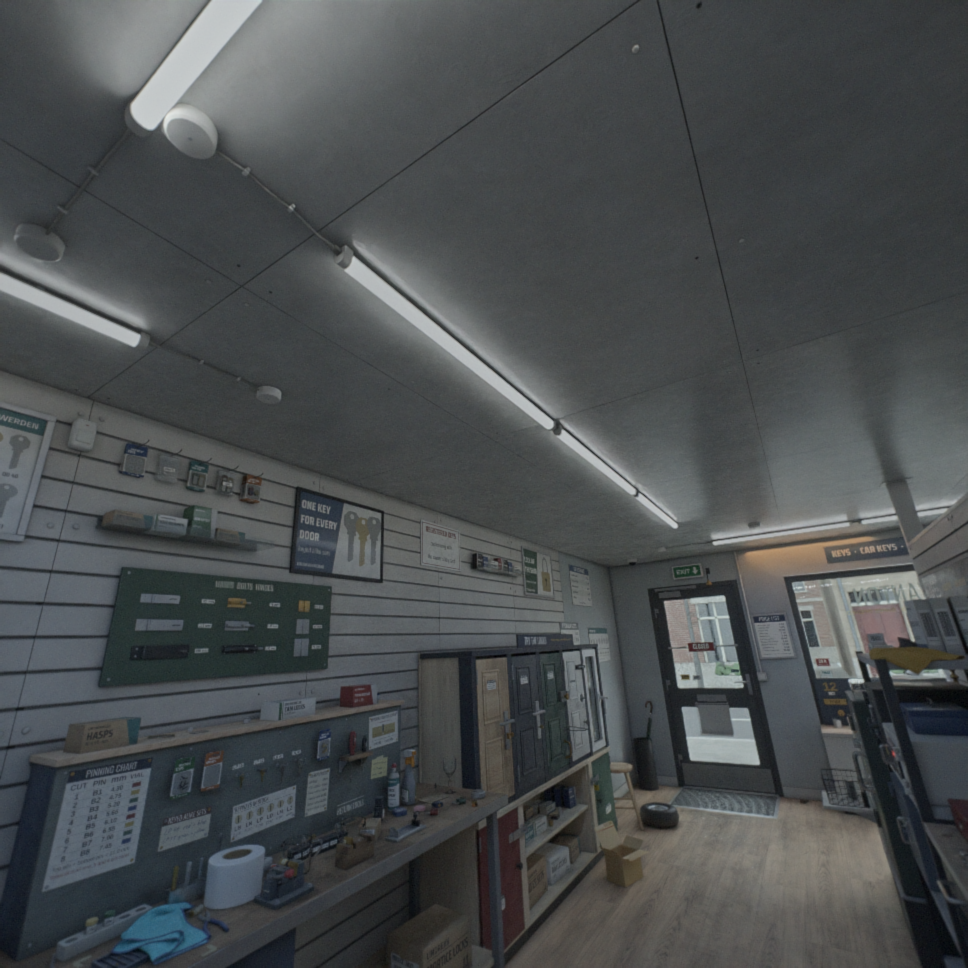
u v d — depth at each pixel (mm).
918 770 1710
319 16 721
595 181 1002
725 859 3448
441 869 2438
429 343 1502
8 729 1369
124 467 1747
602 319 1432
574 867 3220
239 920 1299
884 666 1828
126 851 1381
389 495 2932
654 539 4630
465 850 2395
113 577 1669
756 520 4070
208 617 1879
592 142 923
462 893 2349
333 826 1945
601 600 5724
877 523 4433
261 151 908
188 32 715
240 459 2161
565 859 3162
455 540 3433
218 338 1428
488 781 2542
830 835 3759
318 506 2463
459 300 1323
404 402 1849
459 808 2119
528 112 866
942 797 1693
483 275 1239
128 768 1426
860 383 1884
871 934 2519
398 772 2291
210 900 1372
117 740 1444
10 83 783
